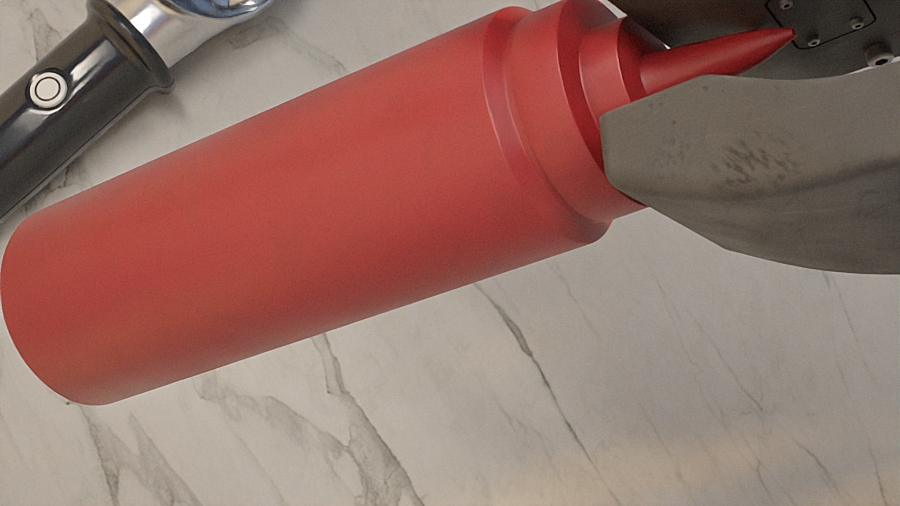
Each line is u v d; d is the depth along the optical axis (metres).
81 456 0.627
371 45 0.687
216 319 0.386
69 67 0.638
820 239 0.318
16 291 0.411
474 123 0.338
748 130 0.291
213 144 0.387
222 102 0.679
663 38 0.352
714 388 0.631
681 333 0.640
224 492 0.621
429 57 0.352
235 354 0.400
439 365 0.637
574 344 0.639
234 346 0.395
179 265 0.382
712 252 0.651
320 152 0.360
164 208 0.385
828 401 0.629
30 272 0.409
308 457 0.625
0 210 0.637
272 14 0.693
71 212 0.410
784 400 0.629
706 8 0.327
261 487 0.621
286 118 0.373
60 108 0.635
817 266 0.345
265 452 0.626
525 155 0.338
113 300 0.394
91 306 0.398
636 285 0.647
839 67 0.358
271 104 0.678
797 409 0.628
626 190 0.313
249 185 0.371
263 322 0.384
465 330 0.642
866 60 0.357
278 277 0.372
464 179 0.342
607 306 0.644
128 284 0.391
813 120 0.282
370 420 0.630
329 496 0.620
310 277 0.369
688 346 0.638
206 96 0.680
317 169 0.360
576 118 0.331
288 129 0.370
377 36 0.689
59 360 0.410
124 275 0.391
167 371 0.408
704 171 0.296
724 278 0.647
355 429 0.629
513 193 0.339
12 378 0.639
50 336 0.407
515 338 0.640
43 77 0.639
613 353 0.637
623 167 0.310
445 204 0.346
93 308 0.398
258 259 0.371
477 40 0.345
